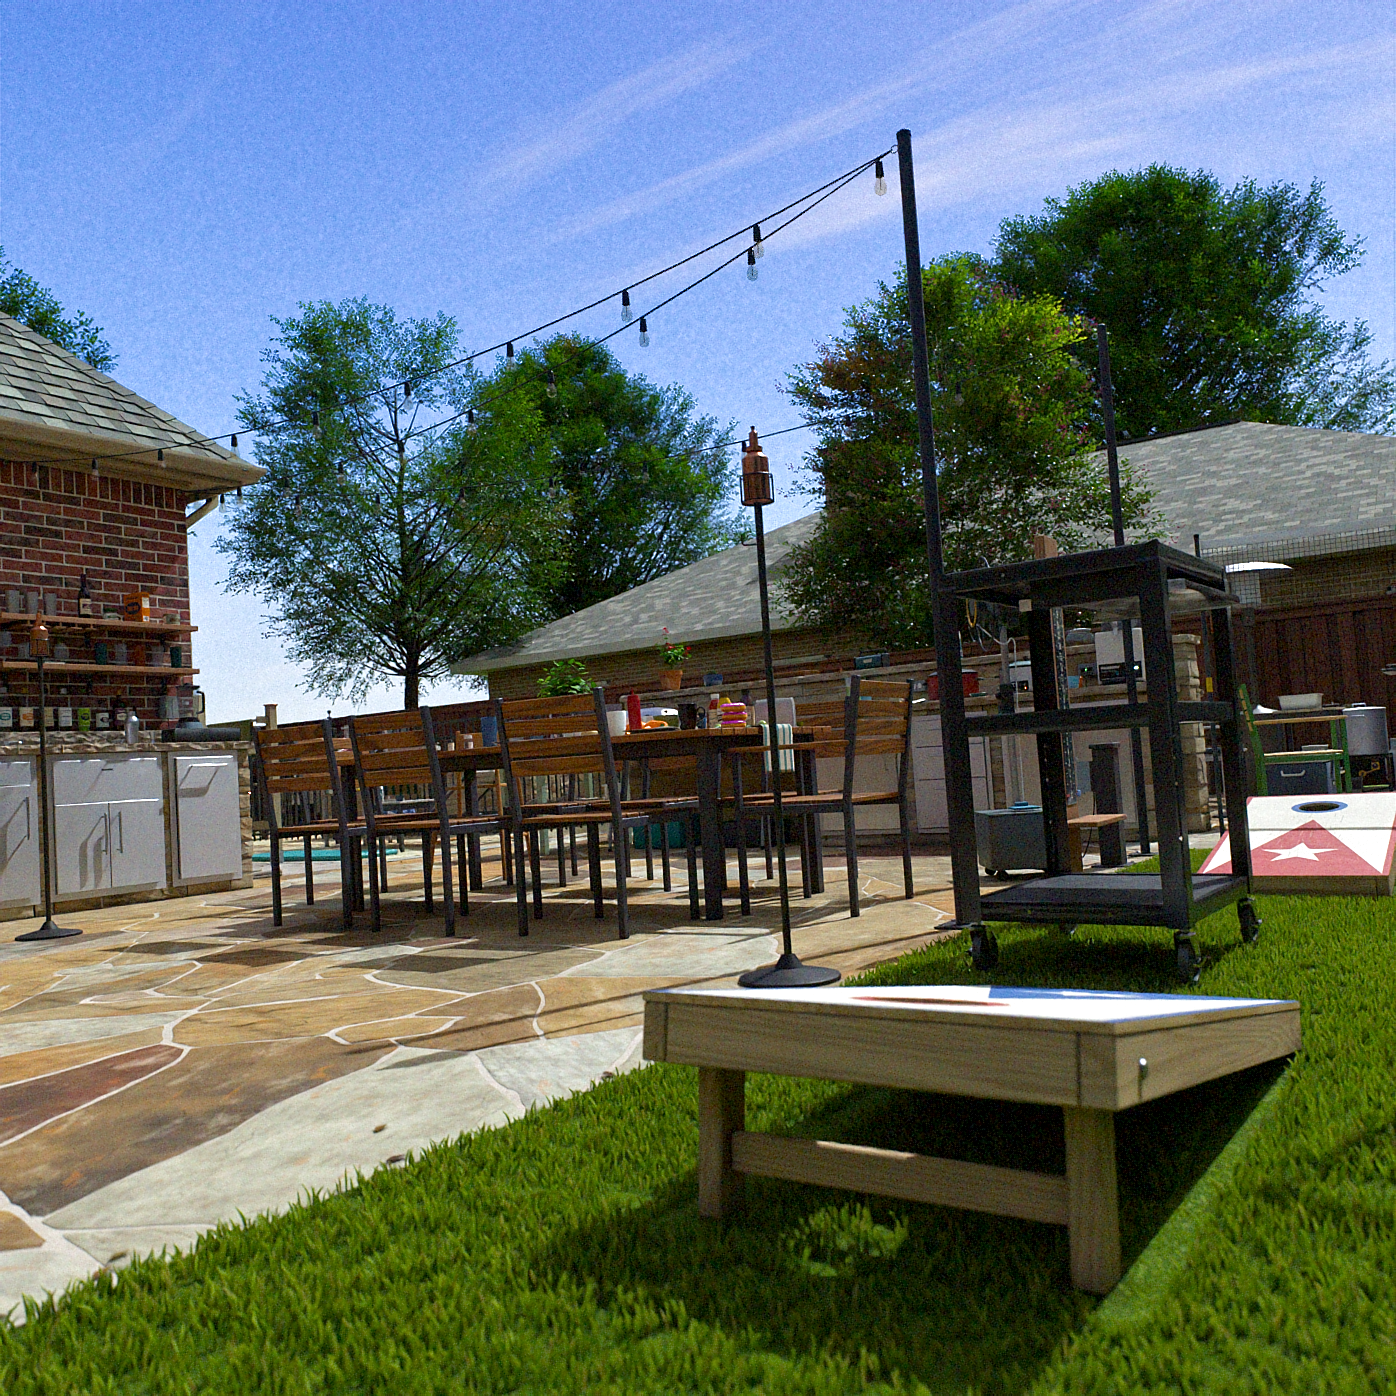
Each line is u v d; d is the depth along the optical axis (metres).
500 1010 3.037
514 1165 1.805
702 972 3.408
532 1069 2.401
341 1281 1.382
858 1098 2.043
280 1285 1.383
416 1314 1.270
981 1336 1.186
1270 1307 1.197
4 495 7.194
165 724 7.935
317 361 20.719
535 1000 3.143
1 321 7.885
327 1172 1.834
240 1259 1.495
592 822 4.854
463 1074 2.396
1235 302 26.108
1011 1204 1.332
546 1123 1.960
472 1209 1.597
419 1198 1.672
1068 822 3.803
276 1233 1.557
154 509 7.999
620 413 34.722
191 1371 1.220
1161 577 2.770
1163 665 2.760
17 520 7.244
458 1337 1.212
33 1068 2.707
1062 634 4.037
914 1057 1.323
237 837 7.546
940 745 7.472
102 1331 1.313
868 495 15.124
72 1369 1.181
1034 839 5.214
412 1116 2.115
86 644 7.525
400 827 4.786
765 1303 1.270
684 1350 1.162
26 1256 1.568
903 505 14.869
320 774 6.385
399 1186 1.681
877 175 4.177
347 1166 1.857
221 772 7.467
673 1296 1.302
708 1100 1.547
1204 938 3.316
